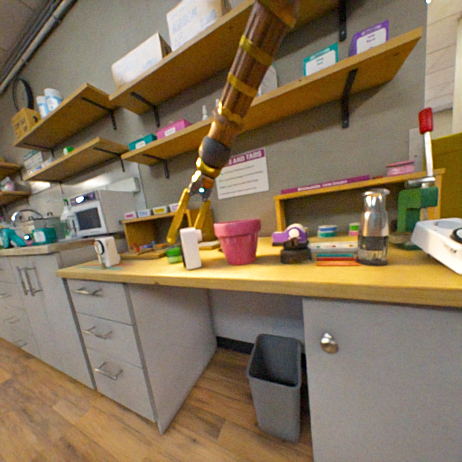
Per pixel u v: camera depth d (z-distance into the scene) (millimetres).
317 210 844
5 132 2046
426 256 375
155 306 794
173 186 1177
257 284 394
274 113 773
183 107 1037
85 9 1206
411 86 640
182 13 754
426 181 449
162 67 838
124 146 1224
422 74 624
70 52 1346
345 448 413
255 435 744
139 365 724
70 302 879
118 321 728
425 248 347
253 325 1089
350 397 385
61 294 889
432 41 2203
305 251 443
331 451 429
